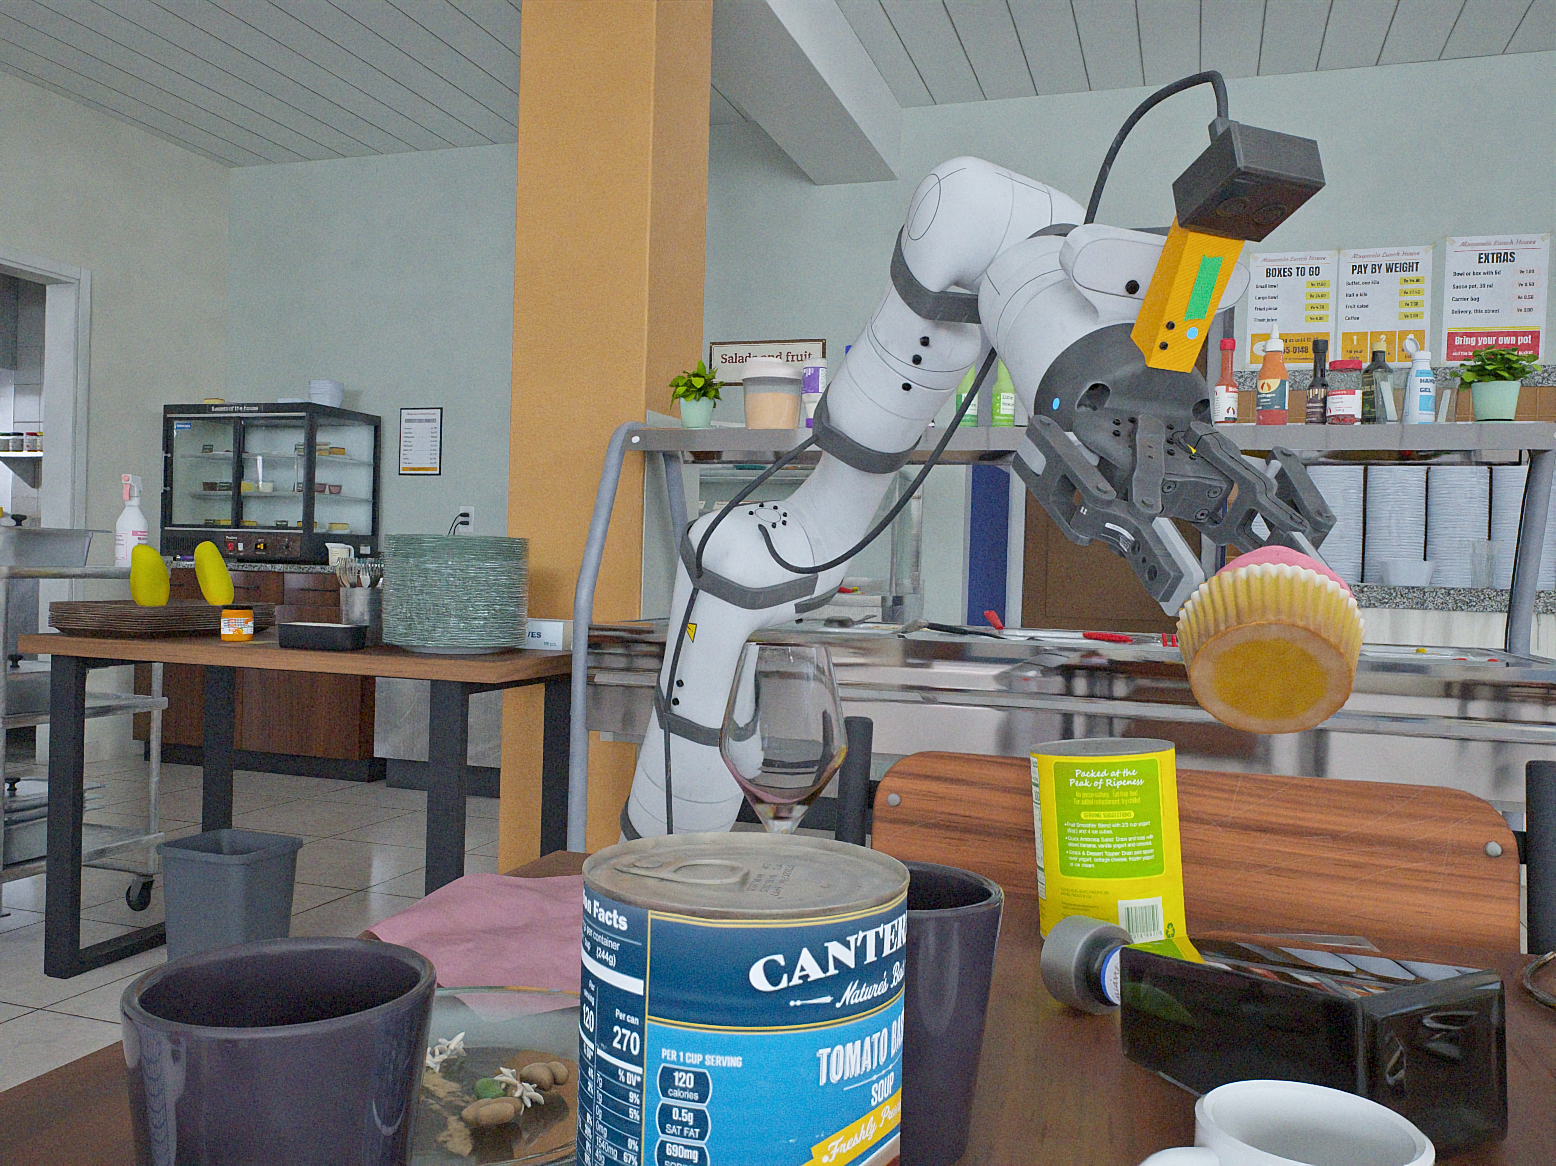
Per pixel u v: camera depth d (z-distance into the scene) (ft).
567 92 9.641
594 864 1.142
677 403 10.040
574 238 9.626
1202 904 2.606
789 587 2.940
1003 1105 1.515
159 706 10.666
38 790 10.020
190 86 16.923
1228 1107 1.117
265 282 20.253
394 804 15.821
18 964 9.343
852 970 1.006
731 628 2.958
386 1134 0.986
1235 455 1.801
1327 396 7.589
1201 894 2.609
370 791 16.648
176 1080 0.919
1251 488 1.755
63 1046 7.833
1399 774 6.702
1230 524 1.793
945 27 14.395
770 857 1.201
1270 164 1.625
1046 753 2.178
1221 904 2.596
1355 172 15.192
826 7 13.524
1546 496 7.799
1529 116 14.606
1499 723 6.554
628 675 8.128
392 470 19.503
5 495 22.009
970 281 2.352
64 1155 1.320
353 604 8.869
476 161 19.016
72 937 9.056
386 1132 0.985
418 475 19.339
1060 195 2.352
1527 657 7.215
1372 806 2.548
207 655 8.579
